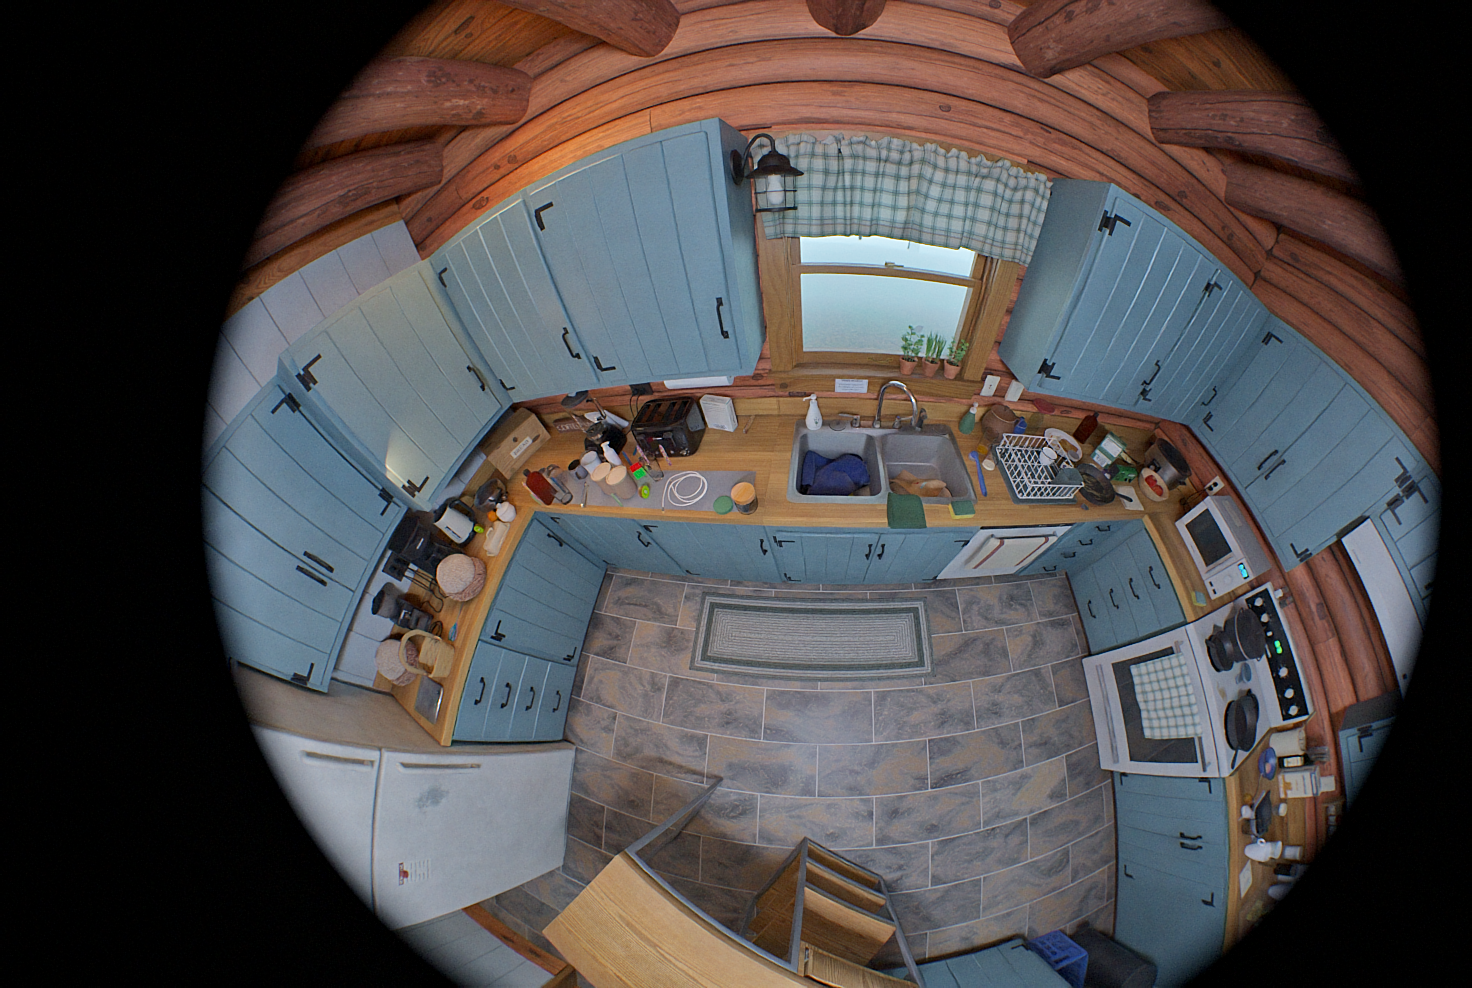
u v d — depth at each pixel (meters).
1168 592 0.878
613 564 1.683
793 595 1.789
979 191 0.603
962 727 1.254
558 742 0.987
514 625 0.926
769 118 0.517
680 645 1.555
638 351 0.847
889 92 0.439
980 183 0.583
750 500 1.027
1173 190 0.384
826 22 0.251
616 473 1.075
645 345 0.832
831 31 0.287
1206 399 0.779
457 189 0.366
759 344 1.045
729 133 0.440
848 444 1.423
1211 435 0.796
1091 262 0.550
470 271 0.479
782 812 0.996
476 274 0.496
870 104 0.474
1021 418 1.329
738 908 0.602
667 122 0.479
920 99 0.444
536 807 0.588
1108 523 1.172
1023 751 1.110
